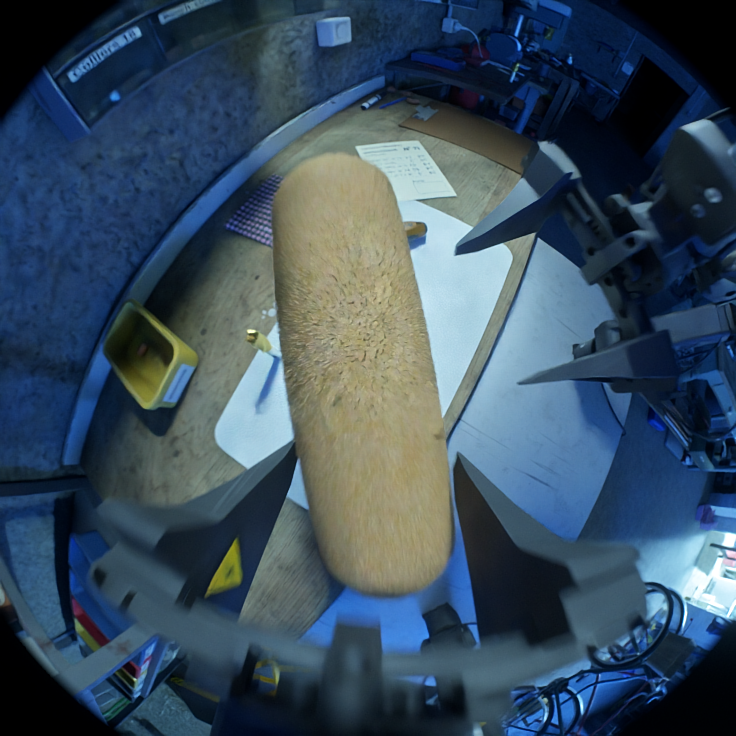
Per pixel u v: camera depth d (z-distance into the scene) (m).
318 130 0.474
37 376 0.204
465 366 0.352
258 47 0.211
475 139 0.462
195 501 0.065
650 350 0.075
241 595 0.066
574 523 0.361
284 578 0.296
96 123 0.075
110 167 0.186
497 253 0.389
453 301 0.371
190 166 0.320
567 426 0.401
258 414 0.342
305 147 0.458
